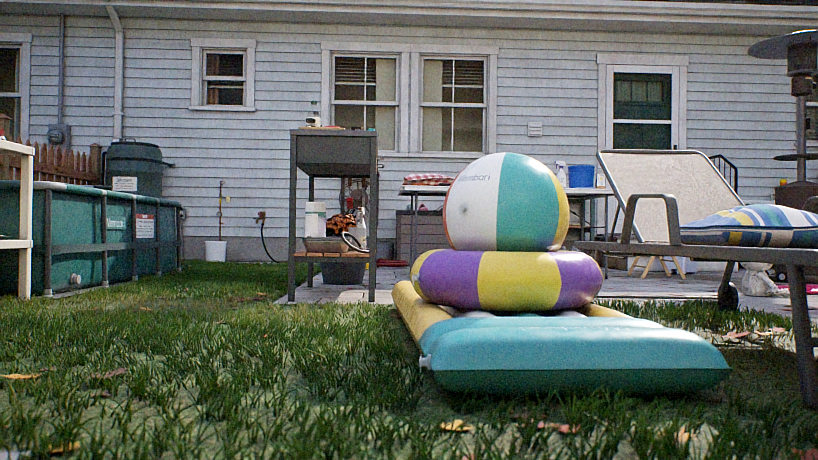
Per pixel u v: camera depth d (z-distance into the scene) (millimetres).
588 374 1324
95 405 1288
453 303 1825
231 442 972
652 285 4639
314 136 3266
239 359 1638
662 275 5842
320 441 1084
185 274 4509
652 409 1235
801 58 5186
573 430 1143
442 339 1367
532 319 1563
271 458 953
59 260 3392
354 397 1237
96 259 3850
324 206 3656
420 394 1287
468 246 1912
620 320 1575
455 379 1306
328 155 3269
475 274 1758
